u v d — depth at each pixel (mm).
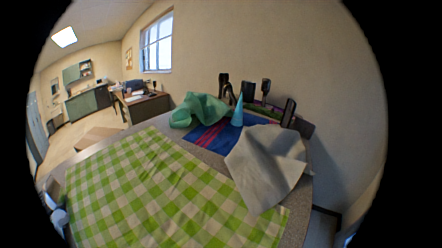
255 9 522
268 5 438
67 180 117
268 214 160
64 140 1246
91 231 61
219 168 275
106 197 151
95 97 2574
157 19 1280
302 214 136
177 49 1214
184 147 337
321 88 484
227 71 946
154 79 1819
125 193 178
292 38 482
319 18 224
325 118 522
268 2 419
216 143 361
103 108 2939
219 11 700
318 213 605
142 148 313
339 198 414
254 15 560
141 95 1559
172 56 1316
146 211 158
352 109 309
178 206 181
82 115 2258
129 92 1714
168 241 116
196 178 245
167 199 191
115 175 210
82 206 95
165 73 1543
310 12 248
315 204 669
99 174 195
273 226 135
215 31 833
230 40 796
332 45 272
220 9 683
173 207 177
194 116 525
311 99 570
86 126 1956
